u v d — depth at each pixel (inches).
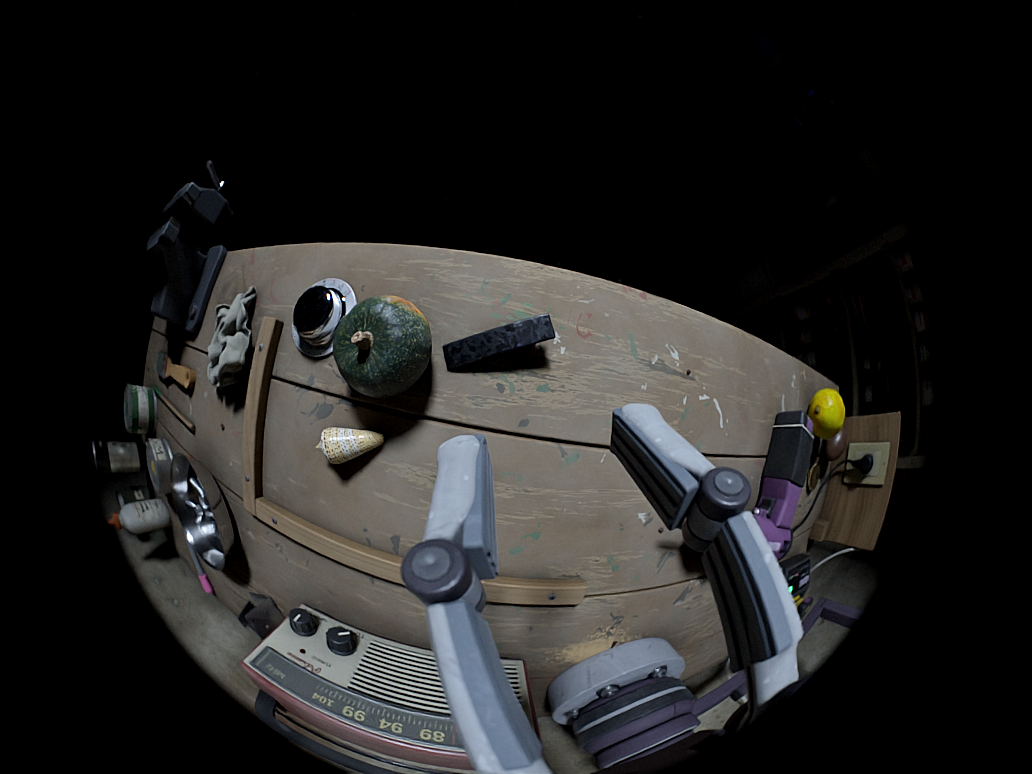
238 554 5.97
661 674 4.42
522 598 6.48
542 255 46.22
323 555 6.65
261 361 6.91
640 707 2.85
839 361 20.55
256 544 6.28
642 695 3.47
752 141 22.56
